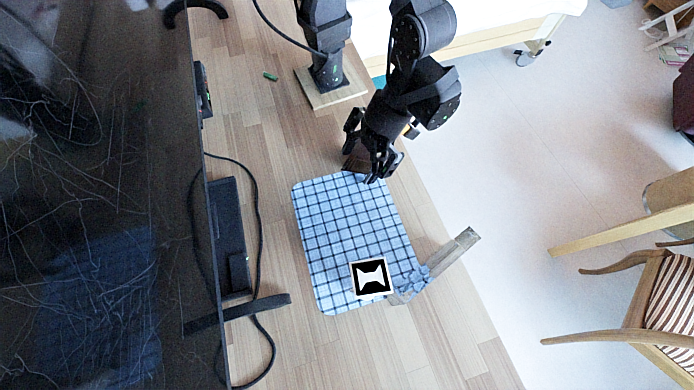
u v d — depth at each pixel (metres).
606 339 1.005
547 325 1.311
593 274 1.338
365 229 0.498
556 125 1.816
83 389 0.163
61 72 0.217
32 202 0.165
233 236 0.489
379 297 0.449
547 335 1.293
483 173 1.668
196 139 0.478
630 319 0.960
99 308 0.190
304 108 0.624
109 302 0.199
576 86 1.961
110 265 0.210
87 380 0.167
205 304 0.340
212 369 0.313
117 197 0.239
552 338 1.224
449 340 0.422
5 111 0.165
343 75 0.648
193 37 0.733
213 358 0.322
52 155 0.188
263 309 0.396
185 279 0.311
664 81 1.972
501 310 1.342
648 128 1.797
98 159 0.230
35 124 0.182
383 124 0.422
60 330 0.160
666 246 1.430
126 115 0.289
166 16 0.508
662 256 1.028
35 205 0.166
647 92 1.930
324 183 0.539
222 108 0.626
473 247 1.476
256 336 0.428
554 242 1.482
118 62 0.302
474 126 1.820
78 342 0.168
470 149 1.743
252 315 0.436
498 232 1.509
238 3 0.795
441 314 0.438
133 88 0.318
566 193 1.605
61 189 0.187
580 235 1.497
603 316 1.325
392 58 0.367
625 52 2.104
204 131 0.599
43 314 0.153
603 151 1.725
